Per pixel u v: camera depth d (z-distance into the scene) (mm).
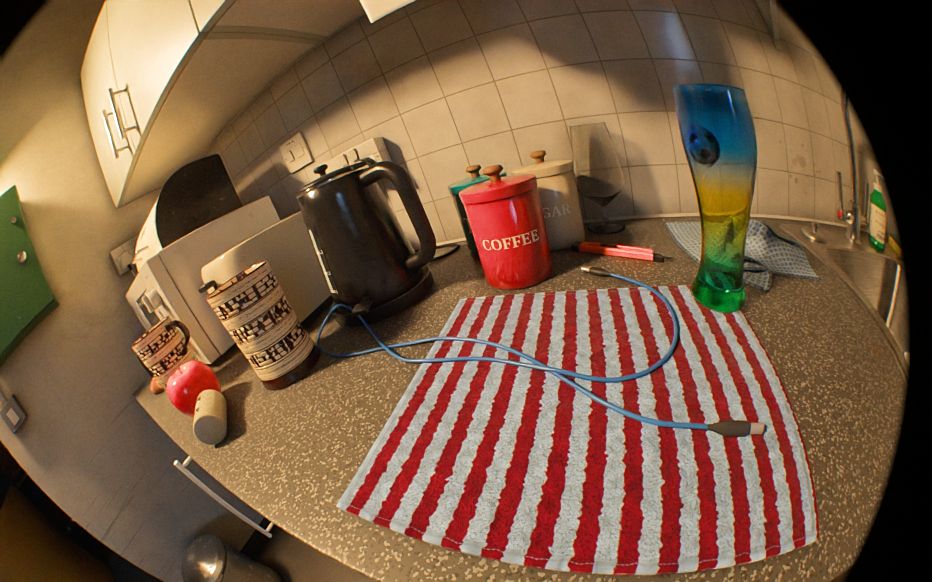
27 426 351
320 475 236
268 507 220
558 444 180
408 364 328
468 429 222
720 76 177
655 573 87
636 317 244
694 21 130
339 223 387
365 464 227
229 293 311
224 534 939
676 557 86
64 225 478
